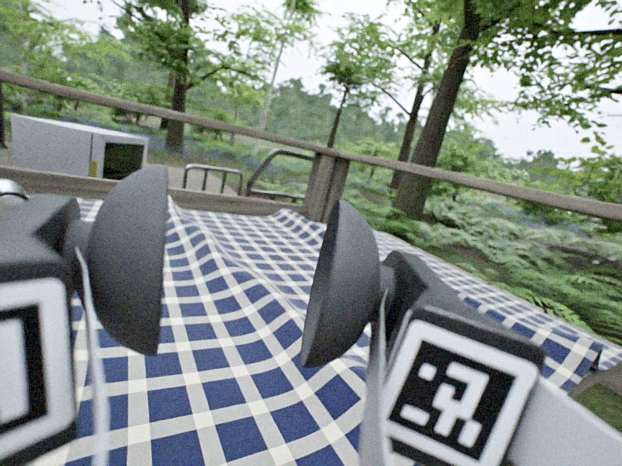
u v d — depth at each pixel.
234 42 7.733
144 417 0.194
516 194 0.859
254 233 0.703
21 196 0.446
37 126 1.333
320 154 1.681
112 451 0.168
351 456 0.196
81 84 17.583
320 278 0.091
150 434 0.184
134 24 7.587
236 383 0.247
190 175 6.664
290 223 0.820
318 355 0.057
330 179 1.778
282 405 0.235
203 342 0.290
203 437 0.191
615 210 0.659
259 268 0.506
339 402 0.232
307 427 0.217
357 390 0.236
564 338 0.392
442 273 0.733
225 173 2.599
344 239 0.056
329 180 1.737
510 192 0.875
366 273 0.057
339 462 0.193
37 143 1.352
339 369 0.255
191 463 0.172
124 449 0.171
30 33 10.784
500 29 3.465
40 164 1.377
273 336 0.311
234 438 0.196
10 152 4.676
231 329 0.322
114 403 0.198
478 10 3.617
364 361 0.313
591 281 2.900
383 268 0.071
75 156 1.371
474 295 0.619
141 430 0.185
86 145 1.359
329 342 0.055
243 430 0.204
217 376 0.250
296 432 0.212
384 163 1.375
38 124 1.331
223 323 0.329
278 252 0.612
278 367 0.275
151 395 0.213
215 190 5.501
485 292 0.657
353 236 0.058
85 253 0.050
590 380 0.413
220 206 1.519
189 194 1.429
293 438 0.206
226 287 0.391
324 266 0.091
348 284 0.054
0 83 4.481
